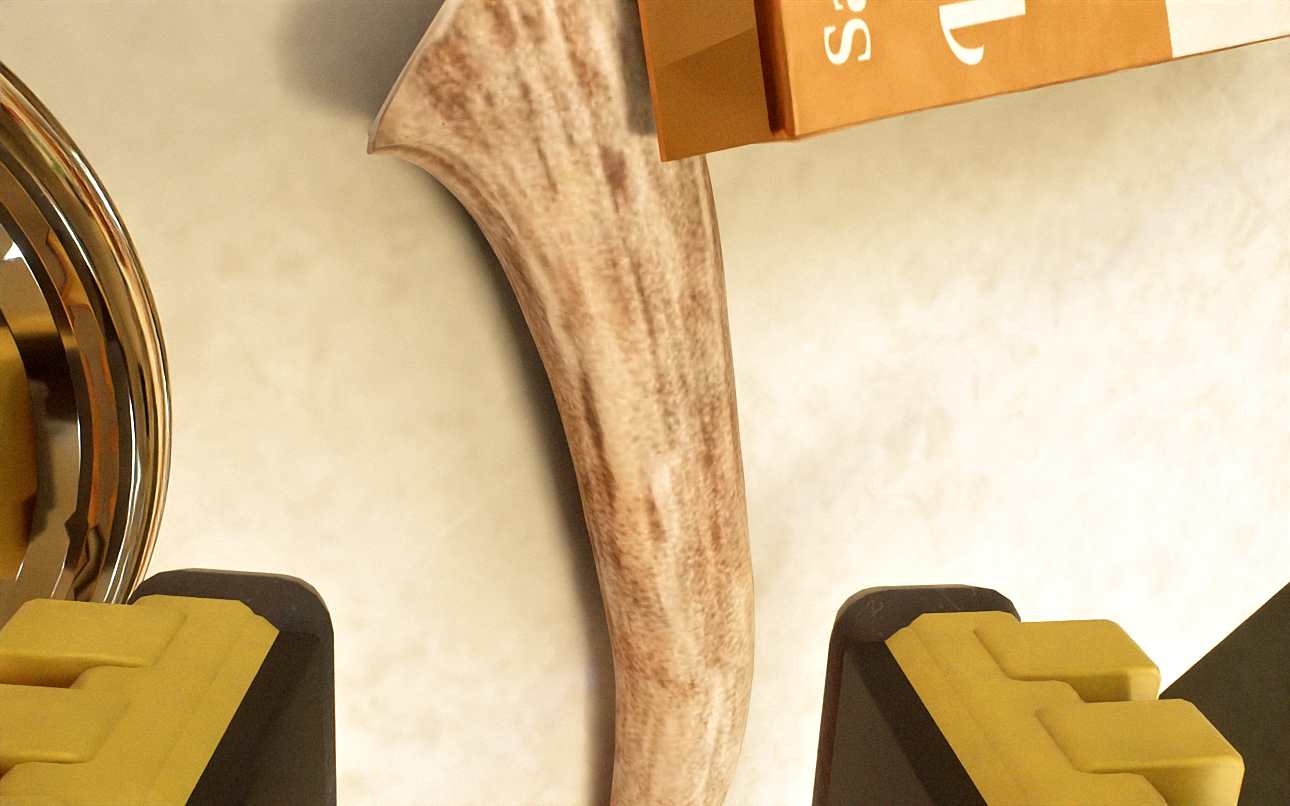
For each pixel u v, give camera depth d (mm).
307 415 210
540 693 239
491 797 241
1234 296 280
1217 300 279
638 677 229
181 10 188
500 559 229
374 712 227
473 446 222
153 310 136
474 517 225
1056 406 269
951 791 93
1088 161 257
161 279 196
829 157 234
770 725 261
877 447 254
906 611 110
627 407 205
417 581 224
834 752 112
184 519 206
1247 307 283
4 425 128
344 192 203
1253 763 986
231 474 207
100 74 186
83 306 128
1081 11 202
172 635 101
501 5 176
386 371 213
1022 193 253
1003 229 253
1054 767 93
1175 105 262
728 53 179
